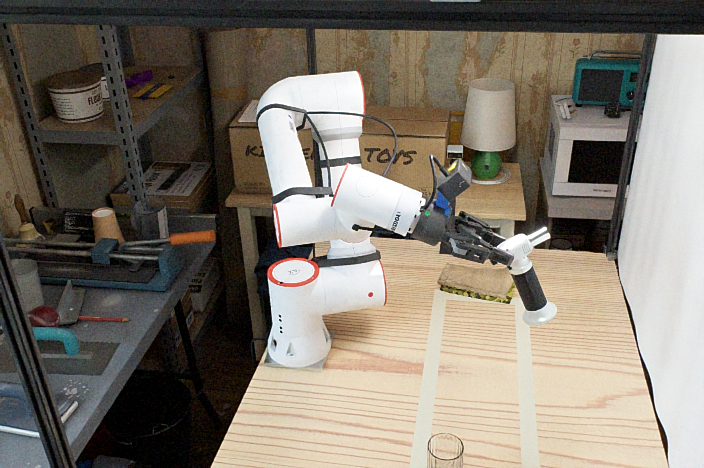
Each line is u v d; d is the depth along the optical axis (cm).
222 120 263.1
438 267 195.0
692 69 135.8
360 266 153.3
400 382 154.0
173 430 215.5
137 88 248.6
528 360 159.3
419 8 48.0
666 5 45.0
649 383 259.4
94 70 234.7
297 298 150.5
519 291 119.1
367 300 155.0
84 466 216.1
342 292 152.9
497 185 243.2
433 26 48.4
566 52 251.9
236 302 291.3
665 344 141.9
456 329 170.1
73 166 247.5
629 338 165.3
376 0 48.6
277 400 150.1
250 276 256.4
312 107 149.2
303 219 121.0
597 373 154.8
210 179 284.3
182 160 298.6
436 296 182.6
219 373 271.0
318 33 262.3
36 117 224.5
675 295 137.5
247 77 266.1
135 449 214.7
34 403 76.8
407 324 172.4
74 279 185.8
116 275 186.2
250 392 152.6
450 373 156.2
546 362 158.5
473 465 133.1
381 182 114.3
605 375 154.2
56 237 207.6
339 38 262.0
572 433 139.5
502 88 241.9
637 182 175.6
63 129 213.9
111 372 155.7
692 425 121.0
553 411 145.0
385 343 166.2
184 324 218.0
